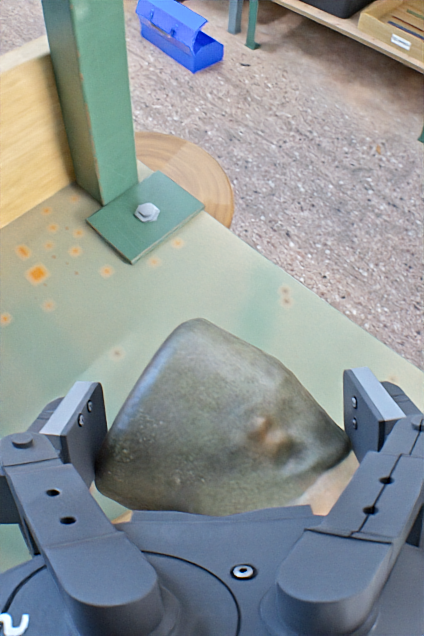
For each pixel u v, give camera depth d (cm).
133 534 6.6
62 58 24.7
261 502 10.6
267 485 10.8
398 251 138.6
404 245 140.1
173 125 172.4
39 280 27.1
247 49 209.0
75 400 12.2
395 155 167.2
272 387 12.7
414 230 144.2
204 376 12.4
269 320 26.2
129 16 224.3
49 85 26.9
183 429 11.4
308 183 156.1
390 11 190.5
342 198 152.2
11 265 27.6
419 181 158.9
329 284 130.1
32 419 21.3
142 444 11.3
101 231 29.3
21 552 16.3
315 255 136.7
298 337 25.5
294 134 172.2
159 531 6.8
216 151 164.3
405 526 5.7
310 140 170.4
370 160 164.9
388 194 154.2
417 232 143.7
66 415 11.3
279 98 186.2
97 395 13.3
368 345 25.3
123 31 24.8
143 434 11.3
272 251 137.1
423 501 6.9
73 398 12.3
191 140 167.5
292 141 169.6
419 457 7.6
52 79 26.9
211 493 10.8
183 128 171.6
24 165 28.4
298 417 12.6
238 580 5.5
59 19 22.9
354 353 24.9
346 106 184.9
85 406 12.0
